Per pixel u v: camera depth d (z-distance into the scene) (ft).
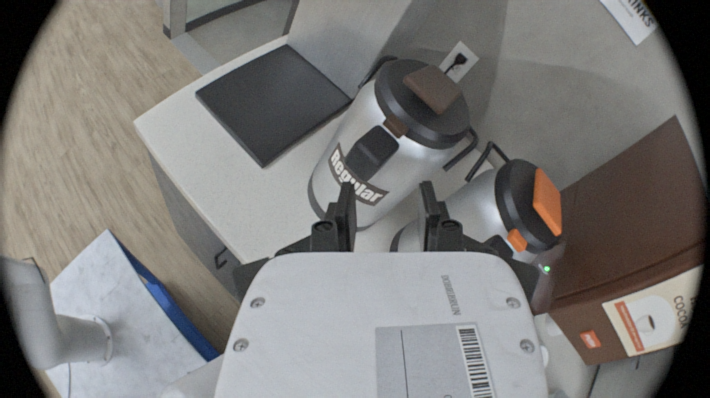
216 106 2.130
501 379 0.221
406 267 0.368
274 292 0.344
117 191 4.296
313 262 0.391
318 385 0.233
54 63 4.342
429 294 0.320
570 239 1.750
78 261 1.836
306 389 0.230
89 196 4.048
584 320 1.299
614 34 1.482
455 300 0.310
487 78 2.563
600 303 1.169
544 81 2.203
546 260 2.006
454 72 2.721
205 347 3.633
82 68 4.640
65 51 4.545
